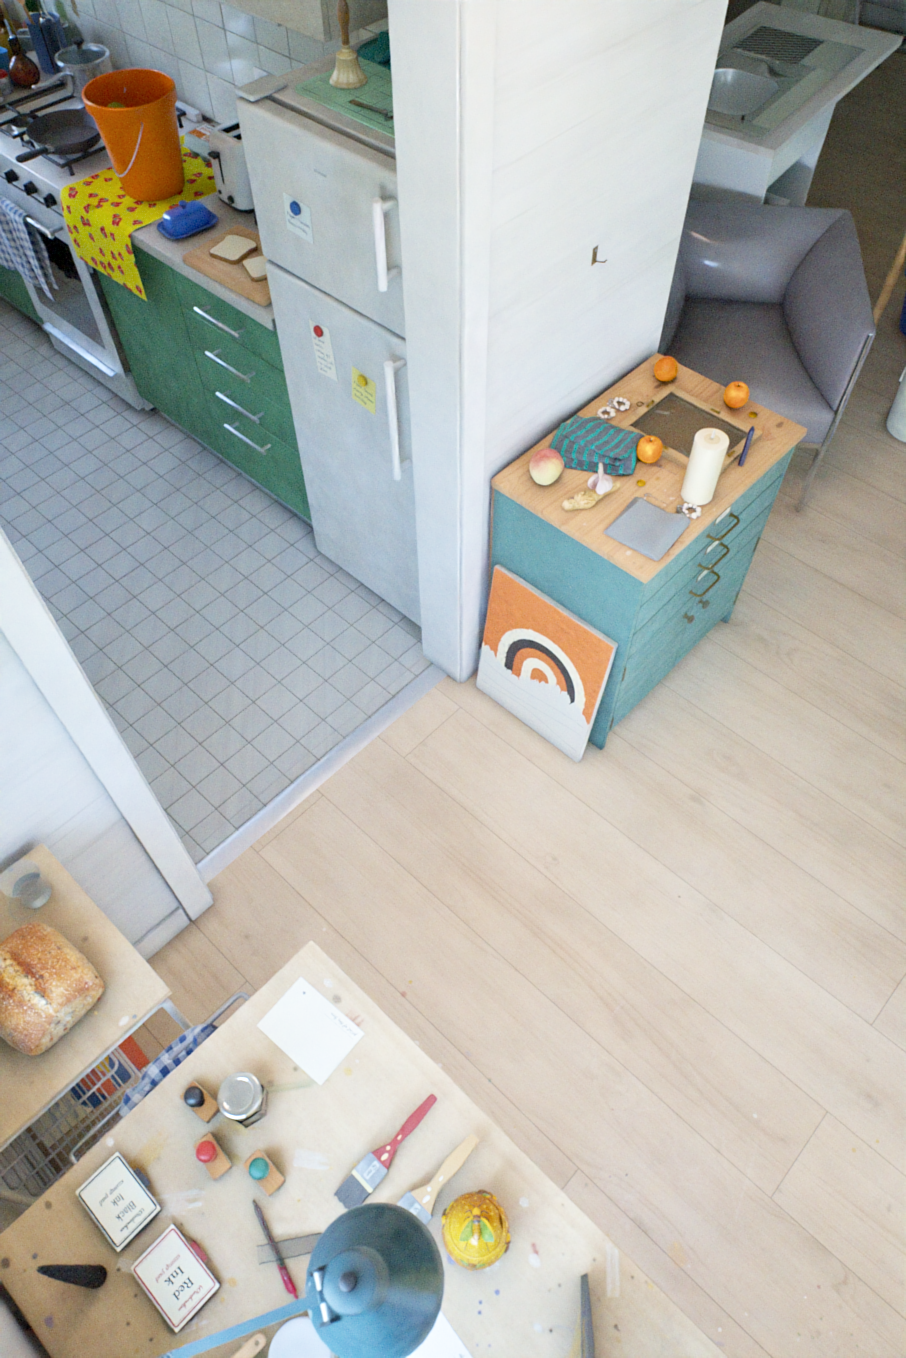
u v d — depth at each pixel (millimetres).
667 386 2429
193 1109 1443
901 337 3847
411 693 2837
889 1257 1975
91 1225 1370
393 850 2538
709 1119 2137
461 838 2557
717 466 2106
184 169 2914
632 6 1695
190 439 3532
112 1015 1567
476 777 2668
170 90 2615
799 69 3392
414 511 2518
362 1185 1385
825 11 4214
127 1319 1303
